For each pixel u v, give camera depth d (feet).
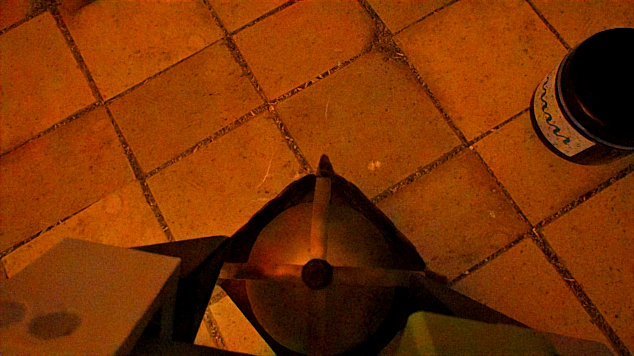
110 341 0.185
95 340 0.183
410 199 0.935
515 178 0.938
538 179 0.935
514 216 0.915
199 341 0.874
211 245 0.409
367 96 1.007
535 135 0.963
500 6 1.058
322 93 1.014
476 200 0.928
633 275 0.873
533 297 0.869
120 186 0.972
